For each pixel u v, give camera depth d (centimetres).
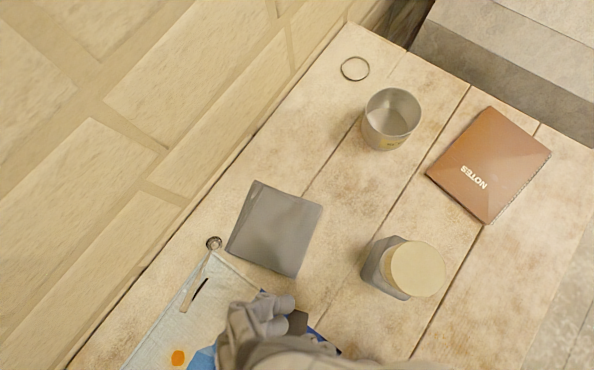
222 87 42.8
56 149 26.9
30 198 27.3
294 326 37.4
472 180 53.6
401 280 32.4
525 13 58.4
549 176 54.6
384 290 39.1
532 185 54.2
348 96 60.3
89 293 43.7
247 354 12.5
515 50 61.5
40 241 30.9
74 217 33.0
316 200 54.7
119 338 49.2
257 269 51.6
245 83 46.8
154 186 42.7
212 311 49.8
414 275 32.5
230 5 34.5
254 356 12.1
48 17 20.9
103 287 46.0
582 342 122.8
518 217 52.7
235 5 35.2
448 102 59.3
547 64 60.1
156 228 49.4
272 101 59.6
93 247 38.8
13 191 25.8
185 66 33.9
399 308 49.2
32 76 22.0
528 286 49.6
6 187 25.2
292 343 12.0
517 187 53.0
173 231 54.6
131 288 50.9
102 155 31.5
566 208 52.9
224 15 34.6
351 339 48.2
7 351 36.3
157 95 32.8
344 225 53.2
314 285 50.6
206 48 35.1
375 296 49.8
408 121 56.8
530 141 55.3
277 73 54.1
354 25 65.1
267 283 50.9
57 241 32.9
